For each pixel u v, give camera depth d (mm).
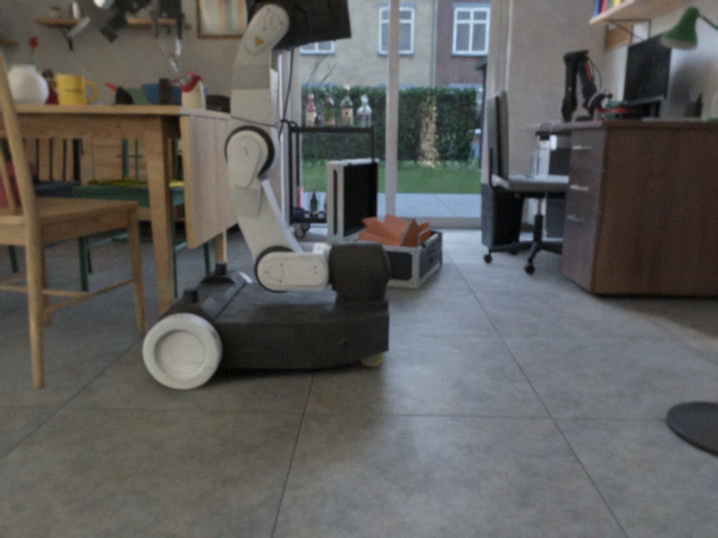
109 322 2121
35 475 1163
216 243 2576
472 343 1940
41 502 1078
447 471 1191
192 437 1316
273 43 1572
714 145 2343
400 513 1056
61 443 1285
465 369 1720
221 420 1396
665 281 2464
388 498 1100
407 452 1262
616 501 1098
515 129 4161
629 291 2477
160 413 1429
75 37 1326
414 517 1046
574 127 2648
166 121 1831
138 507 1066
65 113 1799
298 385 1597
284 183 4362
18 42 4115
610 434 1348
